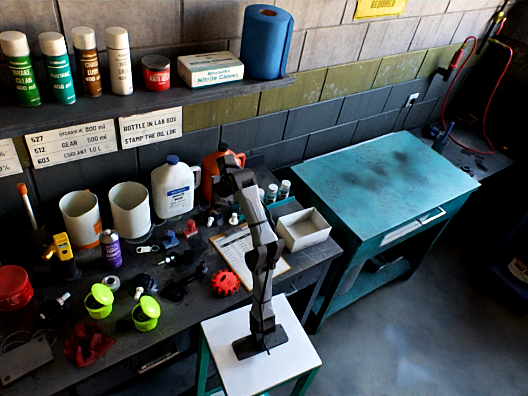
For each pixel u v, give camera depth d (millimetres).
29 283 1398
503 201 3088
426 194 2133
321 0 1711
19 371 1228
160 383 1948
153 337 1385
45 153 1460
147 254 1628
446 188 2198
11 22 1152
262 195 1834
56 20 1210
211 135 1859
